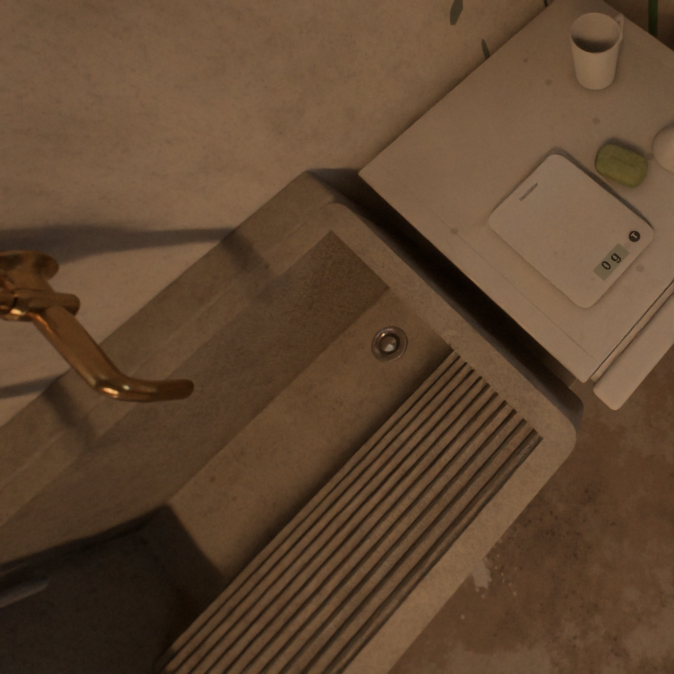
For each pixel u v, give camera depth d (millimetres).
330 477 671
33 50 337
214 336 555
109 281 504
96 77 376
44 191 401
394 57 603
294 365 752
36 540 553
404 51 610
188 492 736
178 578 702
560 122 669
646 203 634
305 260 592
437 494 556
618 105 678
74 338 380
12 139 361
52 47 343
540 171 627
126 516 668
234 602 600
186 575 703
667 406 1361
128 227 480
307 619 533
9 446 511
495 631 1201
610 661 1183
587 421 1348
